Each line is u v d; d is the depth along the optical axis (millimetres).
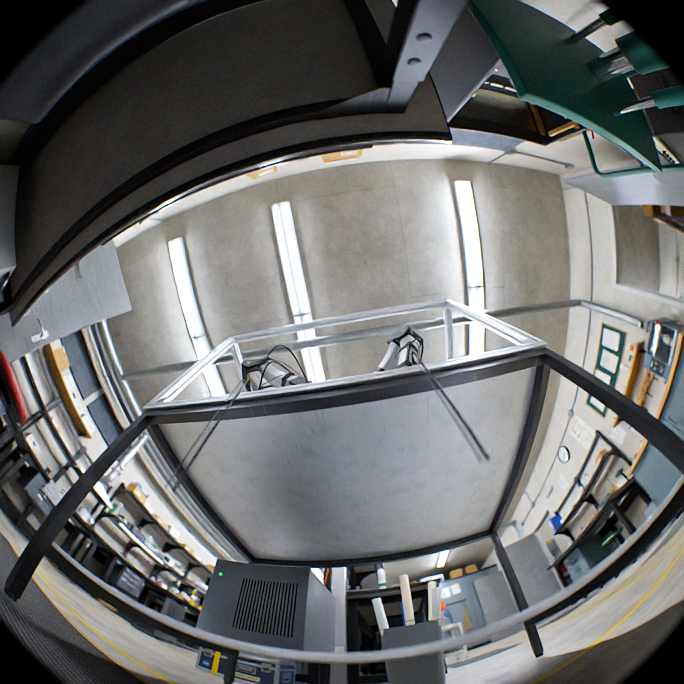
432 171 2153
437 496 802
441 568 5191
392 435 691
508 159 1876
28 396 1327
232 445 710
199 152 400
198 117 375
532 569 2634
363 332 2430
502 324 834
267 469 743
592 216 1728
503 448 728
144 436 2874
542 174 2020
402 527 873
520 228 2316
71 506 268
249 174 1341
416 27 122
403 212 2331
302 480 758
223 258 2481
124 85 264
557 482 2935
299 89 366
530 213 2236
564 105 179
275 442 701
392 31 159
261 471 747
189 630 134
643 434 220
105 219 447
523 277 2524
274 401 624
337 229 2402
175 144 397
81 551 1283
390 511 825
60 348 1839
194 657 672
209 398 675
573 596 254
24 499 804
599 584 188
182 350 2851
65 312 1047
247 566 549
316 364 2835
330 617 549
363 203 2305
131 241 2329
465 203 2200
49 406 1654
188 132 388
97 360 2689
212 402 656
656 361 1006
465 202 2196
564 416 2924
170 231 2333
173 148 401
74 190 388
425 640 615
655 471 794
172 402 684
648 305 1225
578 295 2395
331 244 2456
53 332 929
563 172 1844
